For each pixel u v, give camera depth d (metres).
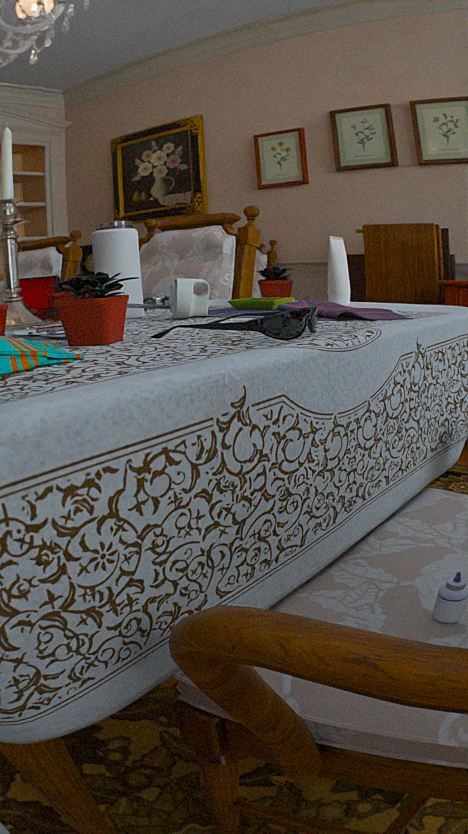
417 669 0.218
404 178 2.265
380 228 2.168
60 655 0.302
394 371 0.613
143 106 3.010
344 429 0.541
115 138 3.176
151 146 3.051
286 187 2.641
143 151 3.099
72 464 0.305
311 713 0.359
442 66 1.929
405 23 1.921
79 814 0.430
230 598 0.441
